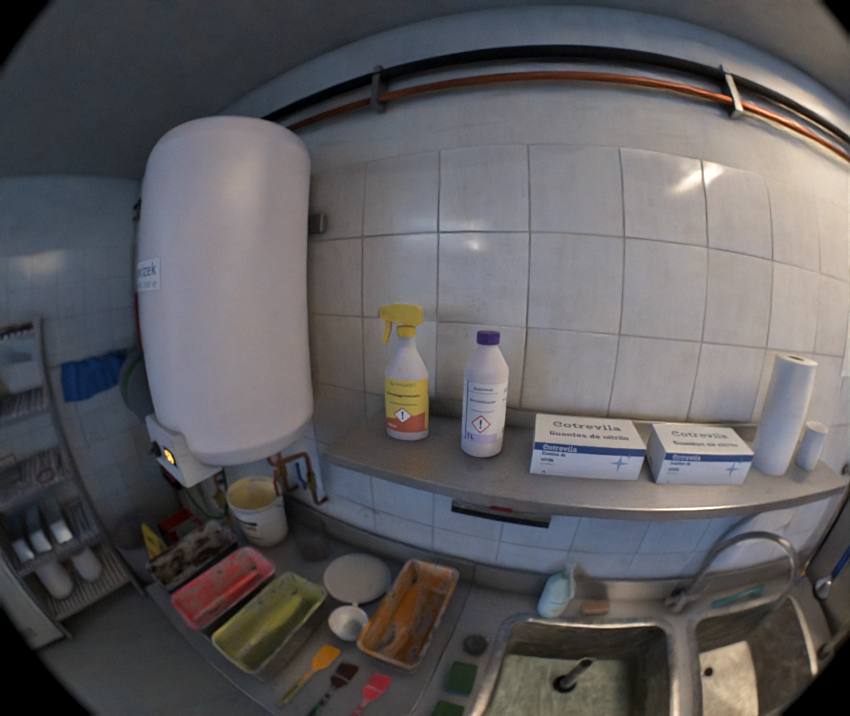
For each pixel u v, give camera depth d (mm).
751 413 484
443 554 847
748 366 480
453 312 714
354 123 727
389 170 711
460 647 569
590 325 612
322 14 525
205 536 764
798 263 382
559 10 475
